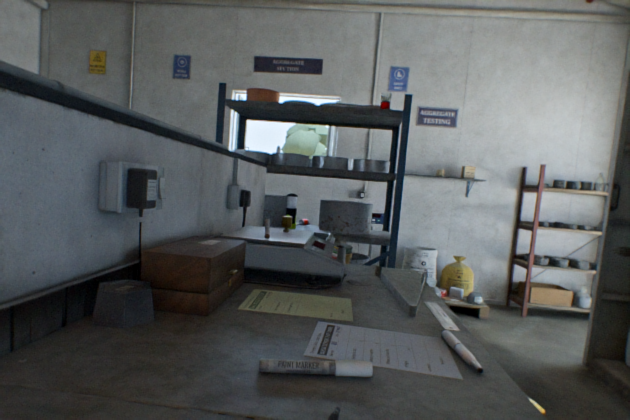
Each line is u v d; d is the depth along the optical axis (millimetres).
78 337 548
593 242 4201
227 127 4483
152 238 900
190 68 4471
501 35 4127
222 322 652
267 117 2506
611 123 4092
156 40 4483
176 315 667
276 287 904
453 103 4227
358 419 406
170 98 4520
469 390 488
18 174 518
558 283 4268
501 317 3866
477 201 4283
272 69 4378
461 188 4288
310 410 415
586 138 4126
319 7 4254
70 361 478
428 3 4172
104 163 683
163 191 824
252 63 4399
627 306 2773
